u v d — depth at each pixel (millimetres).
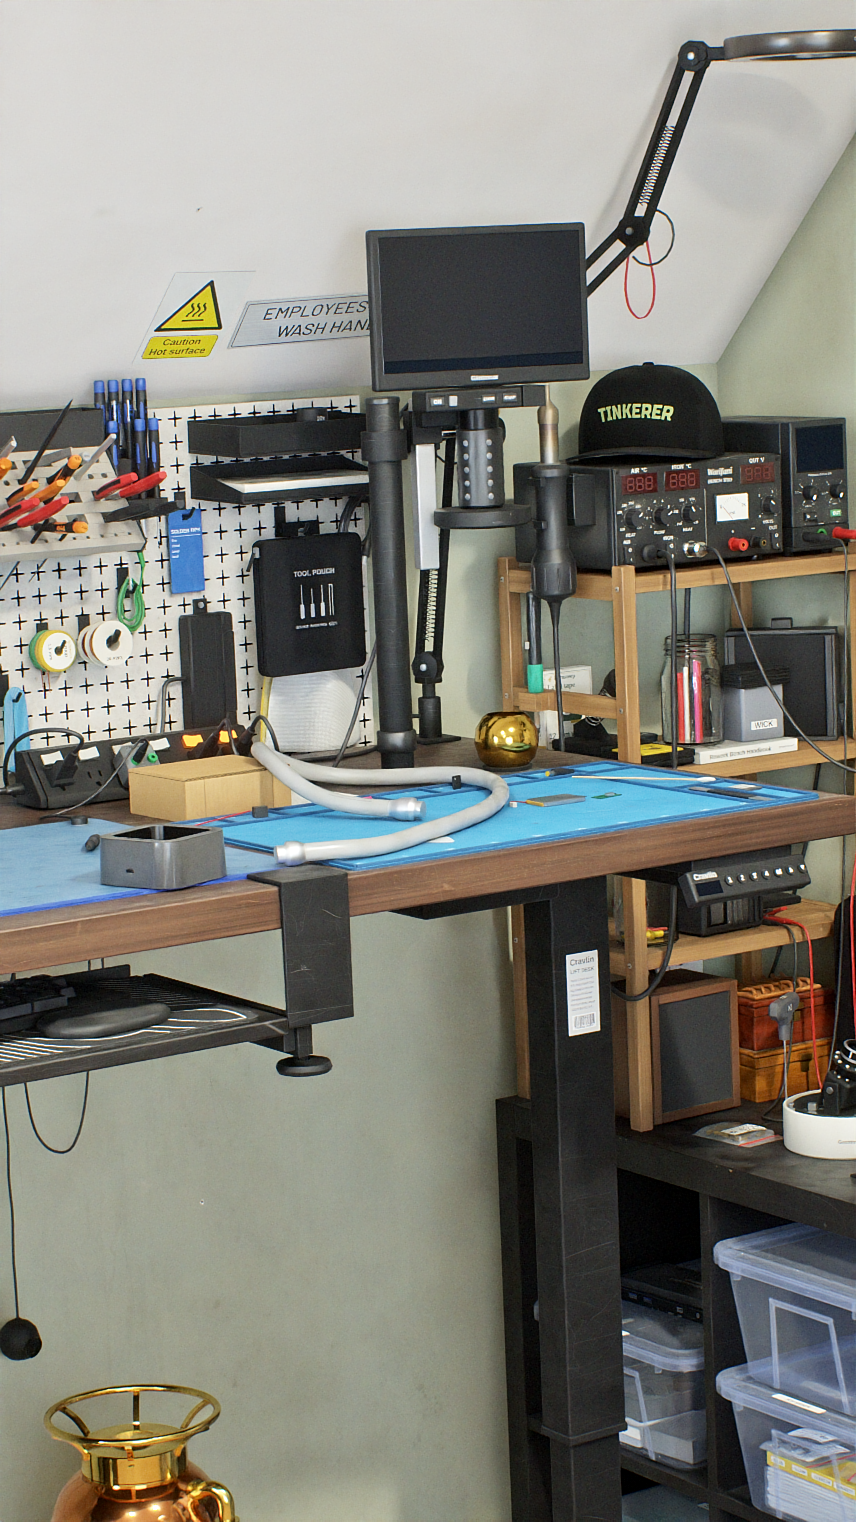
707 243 4121
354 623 3956
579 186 3926
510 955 4233
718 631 4368
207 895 3110
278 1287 4088
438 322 3680
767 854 3467
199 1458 4048
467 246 3683
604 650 4271
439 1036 4185
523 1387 4190
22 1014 3119
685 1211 4303
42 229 3584
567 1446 3763
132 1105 3954
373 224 3816
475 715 4171
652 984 3957
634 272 4101
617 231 3838
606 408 4005
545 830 3367
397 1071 4155
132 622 3872
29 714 3811
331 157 3697
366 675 3805
